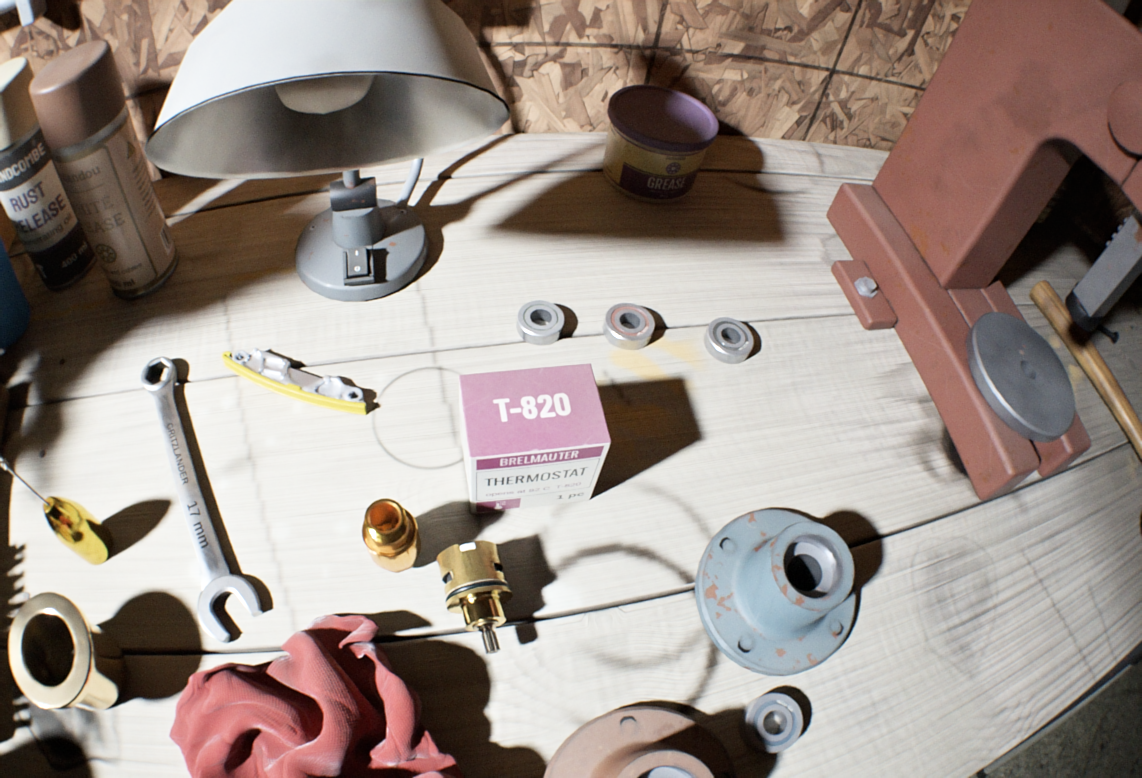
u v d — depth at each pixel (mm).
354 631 309
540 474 332
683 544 368
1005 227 409
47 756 225
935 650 343
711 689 321
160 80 410
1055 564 387
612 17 484
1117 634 355
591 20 483
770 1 488
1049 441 390
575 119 574
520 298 455
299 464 362
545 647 325
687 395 427
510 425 316
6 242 414
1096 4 237
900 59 557
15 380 354
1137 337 582
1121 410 459
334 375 399
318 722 274
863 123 634
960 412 423
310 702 282
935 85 415
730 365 446
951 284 463
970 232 418
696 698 318
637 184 520
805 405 436
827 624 338
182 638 291
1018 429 389
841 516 391
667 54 527
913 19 511
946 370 434
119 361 380
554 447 312
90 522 286
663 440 405
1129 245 289
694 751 291
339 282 423
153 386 362
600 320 453
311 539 338
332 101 250
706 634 339
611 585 349
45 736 231
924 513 399
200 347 396
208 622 293
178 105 185
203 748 244
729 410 425
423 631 321
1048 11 279
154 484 337
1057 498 423
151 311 407
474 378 328
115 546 310
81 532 276
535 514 367
